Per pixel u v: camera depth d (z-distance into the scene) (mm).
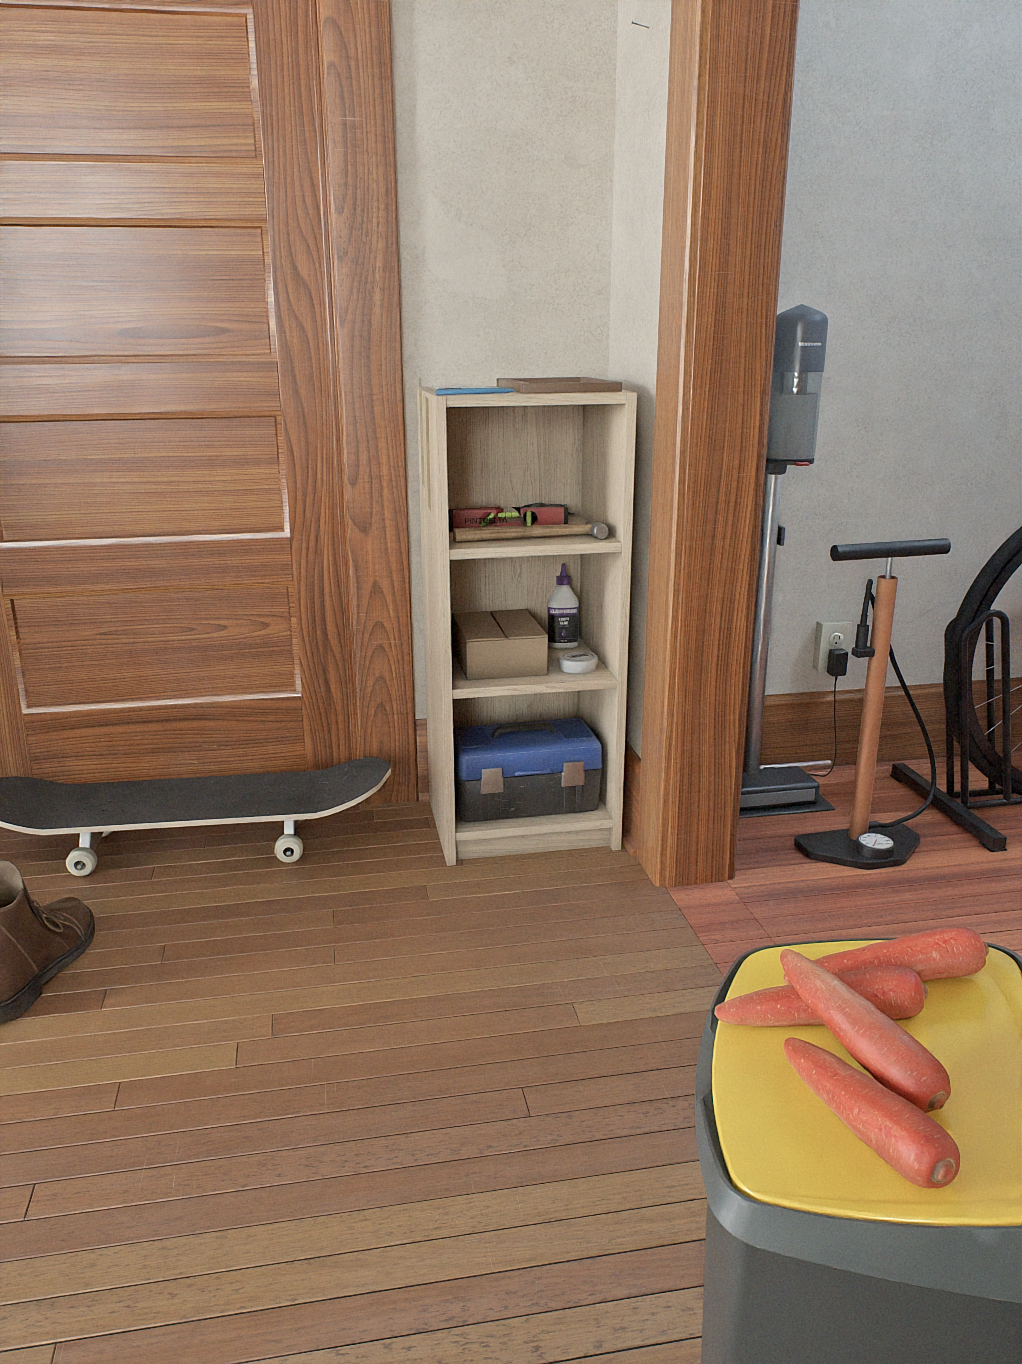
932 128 2053
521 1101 1402
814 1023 796
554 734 2077
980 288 2173
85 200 1903
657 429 1762
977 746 2186
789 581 2307
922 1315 647
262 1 1854
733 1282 688
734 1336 701
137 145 1903
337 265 1923
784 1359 692
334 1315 1100
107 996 1629
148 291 1982
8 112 1851
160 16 1846
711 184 1554
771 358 1658
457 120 1899
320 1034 1538
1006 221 2138
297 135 1930
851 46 1978
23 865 2030
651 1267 1153
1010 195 2122
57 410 2006
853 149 2039
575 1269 1151
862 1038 725
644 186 1807
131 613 2166
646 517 1911
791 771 2290
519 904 1880
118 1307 1110
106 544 2100
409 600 2149
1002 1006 795
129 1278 1144
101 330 1988
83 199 1902
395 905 1880
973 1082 723
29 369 1974
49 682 2181
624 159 1906
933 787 2182
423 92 1875
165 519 2119
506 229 1973
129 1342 1072
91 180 1894
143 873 1996
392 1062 1478
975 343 2209
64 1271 1153
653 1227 1204
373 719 2216
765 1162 682
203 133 1915
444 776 1959
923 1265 621
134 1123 1368
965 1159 660
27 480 2049
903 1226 618
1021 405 2272
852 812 2060
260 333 2040
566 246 2001
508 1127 1356
